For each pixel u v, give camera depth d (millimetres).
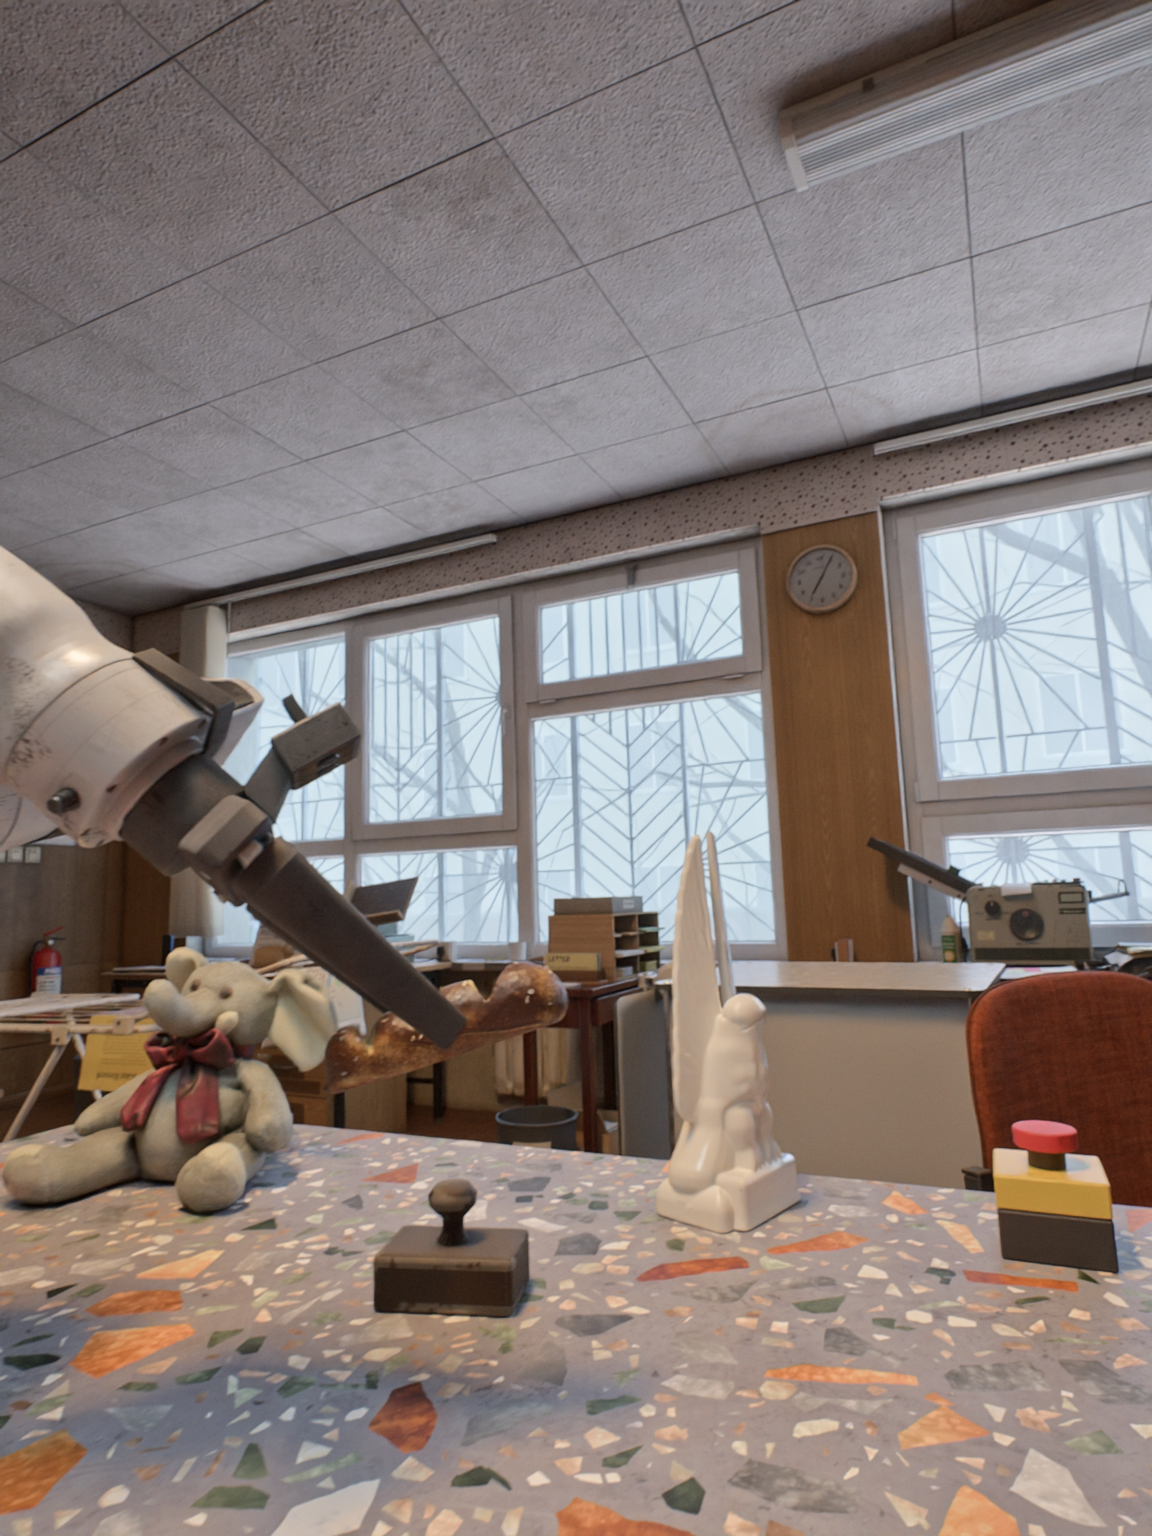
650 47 1955
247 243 2498
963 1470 385
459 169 2266
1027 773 3436
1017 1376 458
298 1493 383
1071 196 2415
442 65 1984
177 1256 648
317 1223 707
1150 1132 1118
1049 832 3385
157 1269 626
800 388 3301
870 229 2515
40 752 418
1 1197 795
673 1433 418
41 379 3109
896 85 2006
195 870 461
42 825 521
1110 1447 398
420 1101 4520
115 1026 1694
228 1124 830
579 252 2570
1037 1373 460
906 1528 352
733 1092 700
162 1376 482
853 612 3689
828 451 3779
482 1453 407
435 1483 387
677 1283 579
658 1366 478
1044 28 1879
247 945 5100
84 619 461
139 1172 826
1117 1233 640
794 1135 1233
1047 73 1953
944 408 3466
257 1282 599
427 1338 516
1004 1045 1018
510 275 2656
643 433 3587
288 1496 381
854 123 2067
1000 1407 431
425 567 4674
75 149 2174
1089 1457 392
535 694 4425
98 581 5031
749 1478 384
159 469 3767
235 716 494
